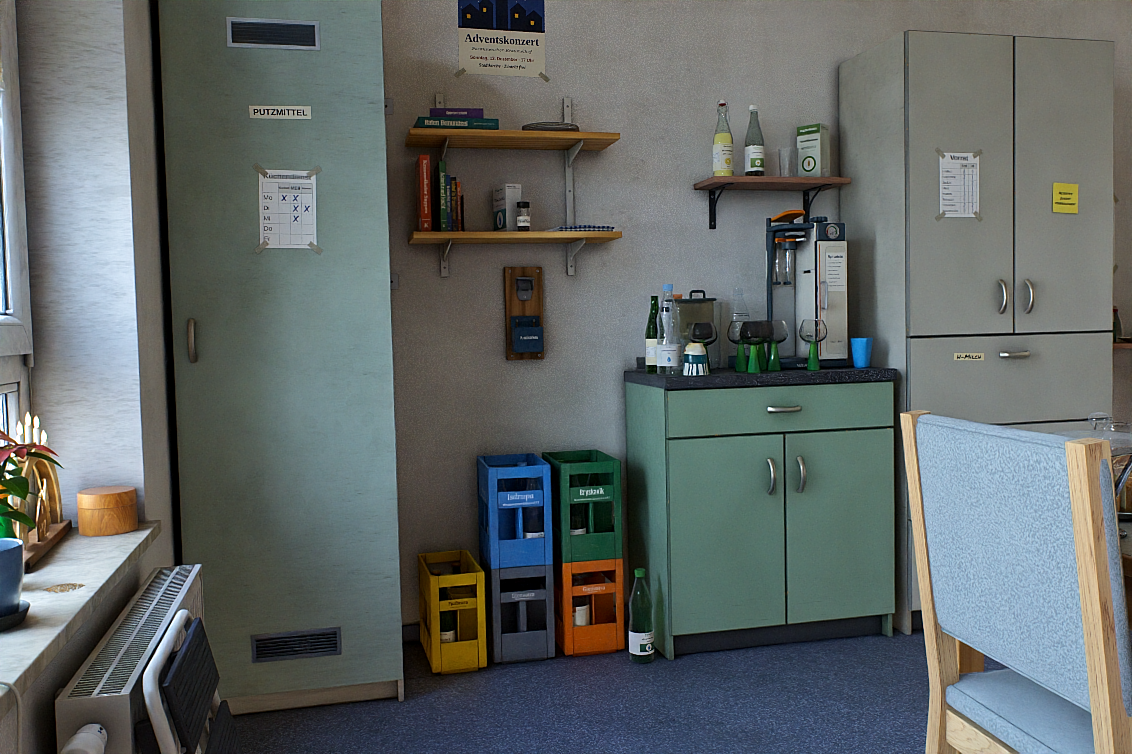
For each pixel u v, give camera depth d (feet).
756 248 11.650
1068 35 12.525
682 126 11.369
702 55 11.389
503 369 10.999
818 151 11.319
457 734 8.393
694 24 11.351
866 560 10.493
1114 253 12.824
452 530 10.942
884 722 8.435
